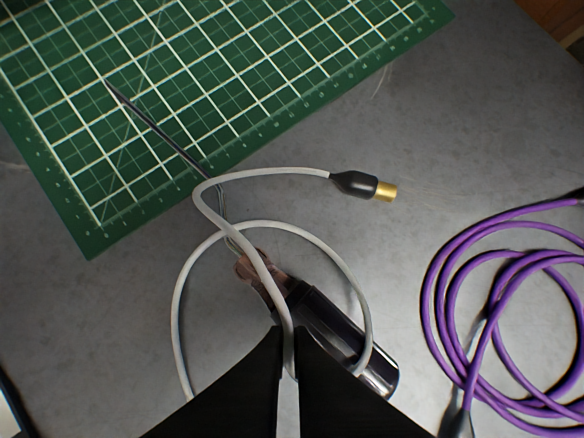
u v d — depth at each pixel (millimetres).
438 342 188
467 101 223
